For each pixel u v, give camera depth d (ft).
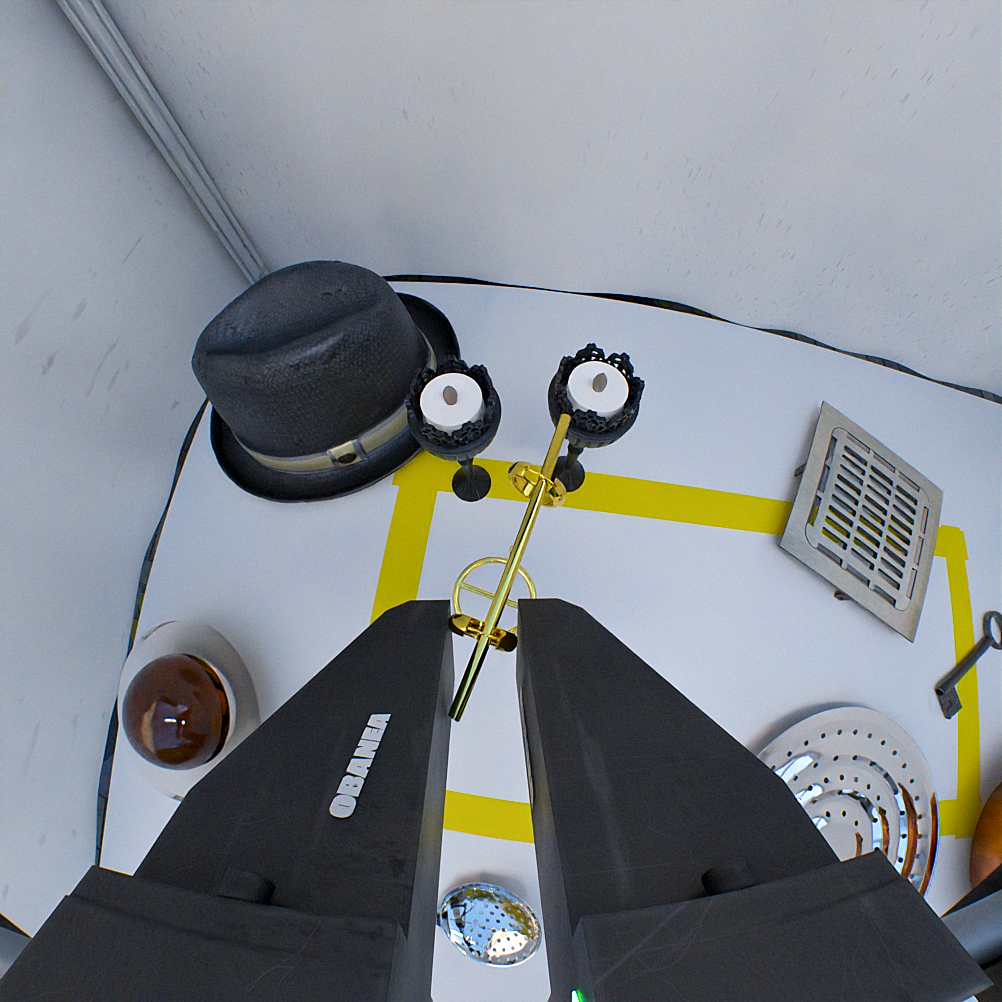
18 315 0.597
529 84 0.687
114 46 0.531
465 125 0.816
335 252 1.281
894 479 1.003
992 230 0.634
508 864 0.815
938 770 0.771
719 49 0.540
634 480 1.109
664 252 1.111
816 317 1.158
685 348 1.244
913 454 1.089
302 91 0.724
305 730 0.177
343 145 0.885
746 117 0.658
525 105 0.738
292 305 0.936
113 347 0.869
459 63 0.665
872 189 0.680
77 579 0.847
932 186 0.622
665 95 0.656
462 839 0.841
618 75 0.630
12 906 0.548
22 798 0.641
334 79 0.706
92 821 0.824
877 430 1.125
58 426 0.741
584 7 0.515
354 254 1.289
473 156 0.901
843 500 0.994
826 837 0.722
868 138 0.580
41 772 0.701
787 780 0.781
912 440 1.106
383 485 1.140
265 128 0.819
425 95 0.749
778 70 0.546
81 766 0.824
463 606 1.029
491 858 0.822
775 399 1.174
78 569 0.853
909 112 0.501
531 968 0.714
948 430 1.112
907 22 0.383
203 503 1.154
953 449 1.087
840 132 0.598
